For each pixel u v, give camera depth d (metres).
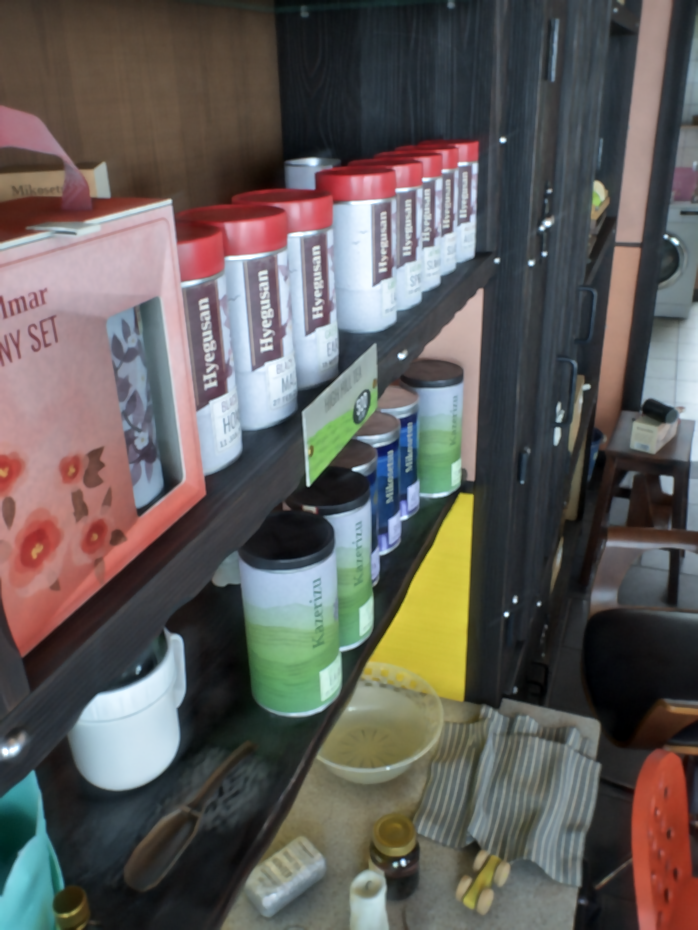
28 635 0.340
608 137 2.733
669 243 5.993
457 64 0.984
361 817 1.225
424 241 0.862
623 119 2.695
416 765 1.314
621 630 1.890
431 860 1.155
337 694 0.798
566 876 1.118
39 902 0.535
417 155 0.853
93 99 0.742
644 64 3.203
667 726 1.493
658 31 3.140
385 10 0.988
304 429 0.539
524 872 1.133
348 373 0.602
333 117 1.065
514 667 1.522
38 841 0.526
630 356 3.683
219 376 0.474
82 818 0.675
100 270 0.352
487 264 1.033
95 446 0.365
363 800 1.254
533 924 1.064
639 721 1.632
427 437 1.129
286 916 1.084
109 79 0.759
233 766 0.705
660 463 2.747
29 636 0.341
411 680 1.464
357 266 0.722
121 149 0.788
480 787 1.235
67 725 0.342
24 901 0.511
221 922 0.604
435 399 1.103
